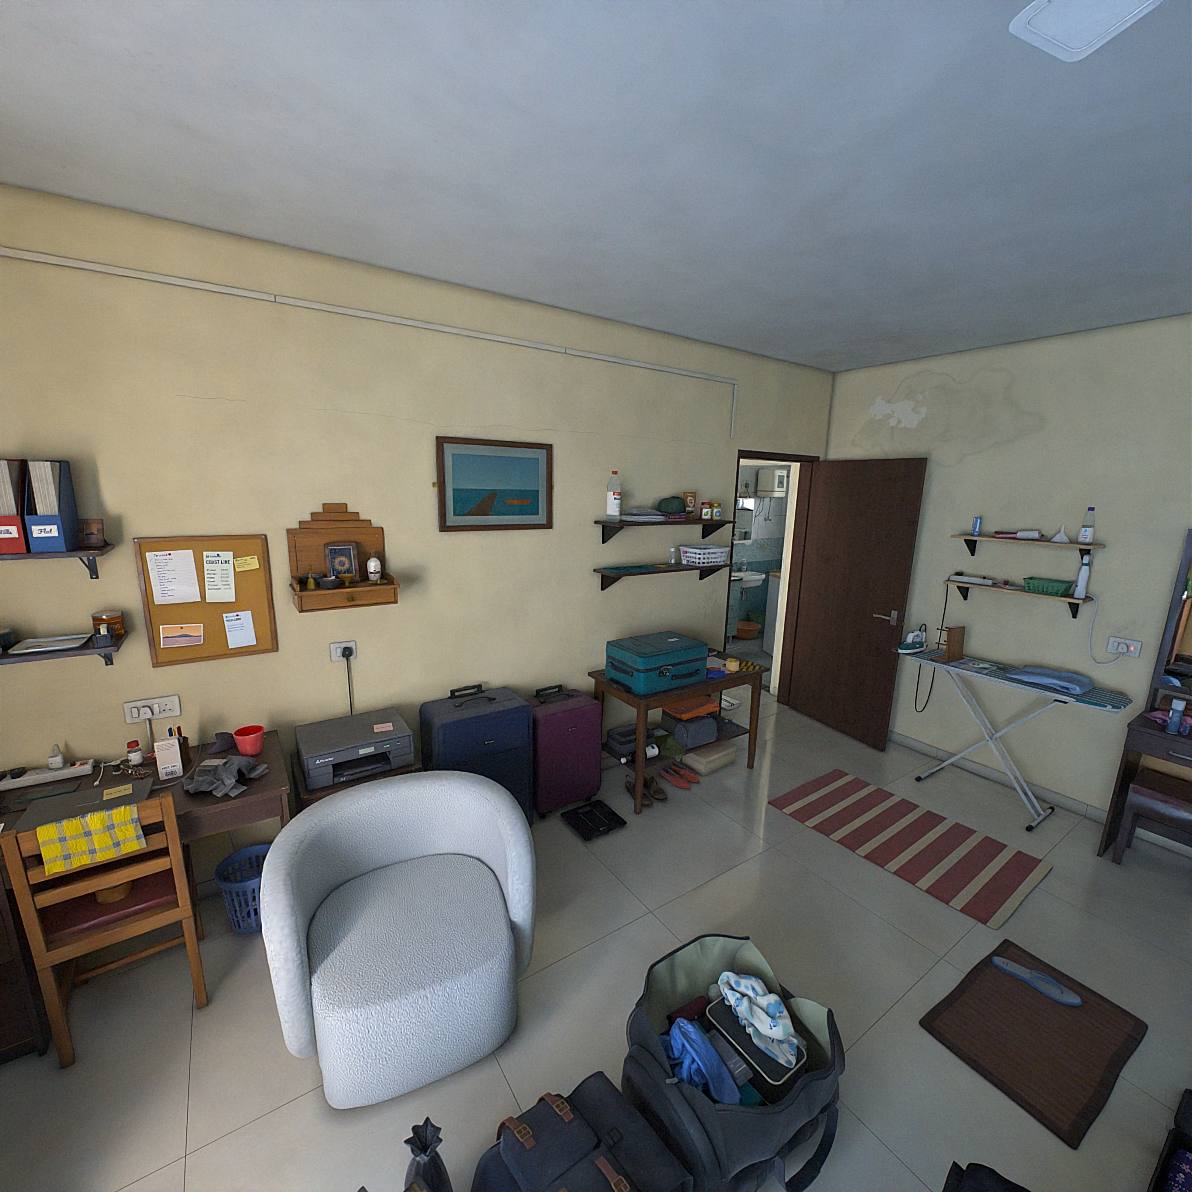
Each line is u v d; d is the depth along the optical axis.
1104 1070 1.744
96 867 1.936
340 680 2.577
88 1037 1.787
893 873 2.674
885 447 3.949
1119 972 2.125
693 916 2.380
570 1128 1.303
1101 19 0.671
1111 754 3.059
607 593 3.372
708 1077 1.478
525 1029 1.863
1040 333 3.052
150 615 2.118
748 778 3.540
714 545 3.823
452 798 2.089
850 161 1.517
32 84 1.267
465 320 2.591
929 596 3.798
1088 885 2.609
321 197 1.775
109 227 1.860
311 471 2.348
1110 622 3.010
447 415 2.627
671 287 2.515
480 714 2.644
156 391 2.012
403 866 2.041
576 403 3.007
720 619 4.001
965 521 3.565
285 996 1.519
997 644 3.480
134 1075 1.677
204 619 2.221
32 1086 1.633
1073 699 2.820
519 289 2.585
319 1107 1.608
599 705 3.098
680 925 2.329
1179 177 1.532
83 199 1.801
